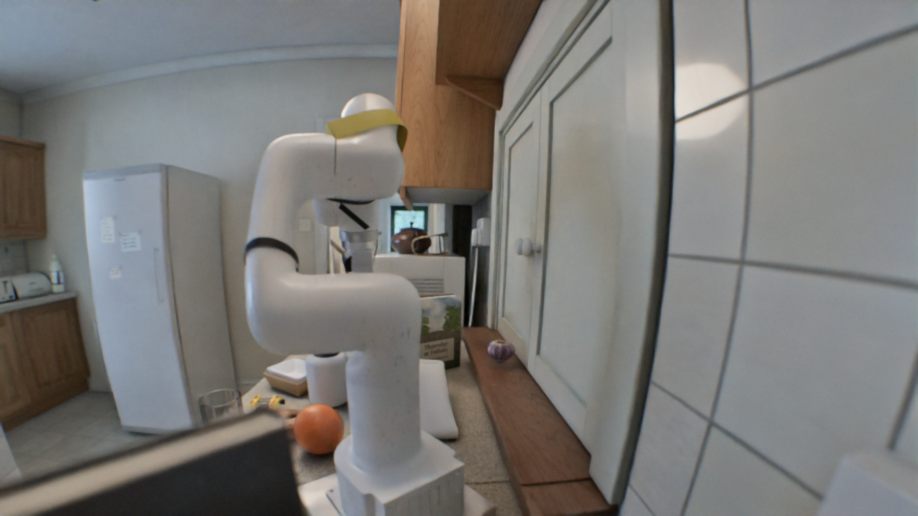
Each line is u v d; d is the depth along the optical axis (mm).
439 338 903
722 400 209
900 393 100
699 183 227
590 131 438
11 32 1003
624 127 341
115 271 1602
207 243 2054
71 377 2089
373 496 324
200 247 1978
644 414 300
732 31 172
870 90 102
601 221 423
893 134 96
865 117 107
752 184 180
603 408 363
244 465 105
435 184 1079
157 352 1743
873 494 88
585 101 446
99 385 2328
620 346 332
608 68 374
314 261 2385
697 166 227
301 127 2162
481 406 730
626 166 311
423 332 867
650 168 274
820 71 123
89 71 1670
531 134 713
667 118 255
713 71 196
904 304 100
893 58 88
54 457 1445
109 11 1182
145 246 1606
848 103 113
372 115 401
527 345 734
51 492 65
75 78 1693
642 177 287
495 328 1066
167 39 1590
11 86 1471
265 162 339
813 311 145
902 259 100
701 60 205
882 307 110
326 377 657
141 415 1808
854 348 123
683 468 242
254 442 107
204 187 1958
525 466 410
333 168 375
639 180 292
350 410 362
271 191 326
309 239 2346
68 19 1115
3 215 1575
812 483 138
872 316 114
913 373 96
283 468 118
